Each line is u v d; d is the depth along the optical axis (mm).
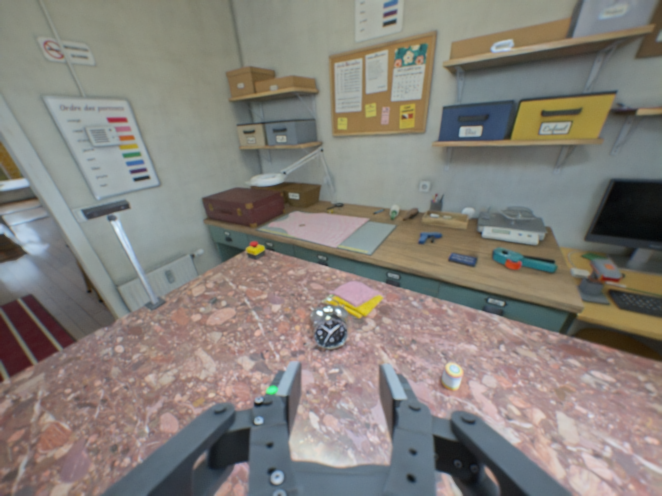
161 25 1576
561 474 457
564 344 705
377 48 1526
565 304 872
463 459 89
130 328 884
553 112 1042
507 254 1108
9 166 7157
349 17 1545
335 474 72
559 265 1073
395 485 62
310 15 1658
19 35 1137
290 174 2351
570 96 1013
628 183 1131
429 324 806
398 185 1844
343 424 558
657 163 1150
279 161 2353
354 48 1605
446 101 1470
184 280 1958
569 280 977
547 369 642
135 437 562
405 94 1553
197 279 1148
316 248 1416
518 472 71
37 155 1256
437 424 98
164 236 1858
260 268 1199
